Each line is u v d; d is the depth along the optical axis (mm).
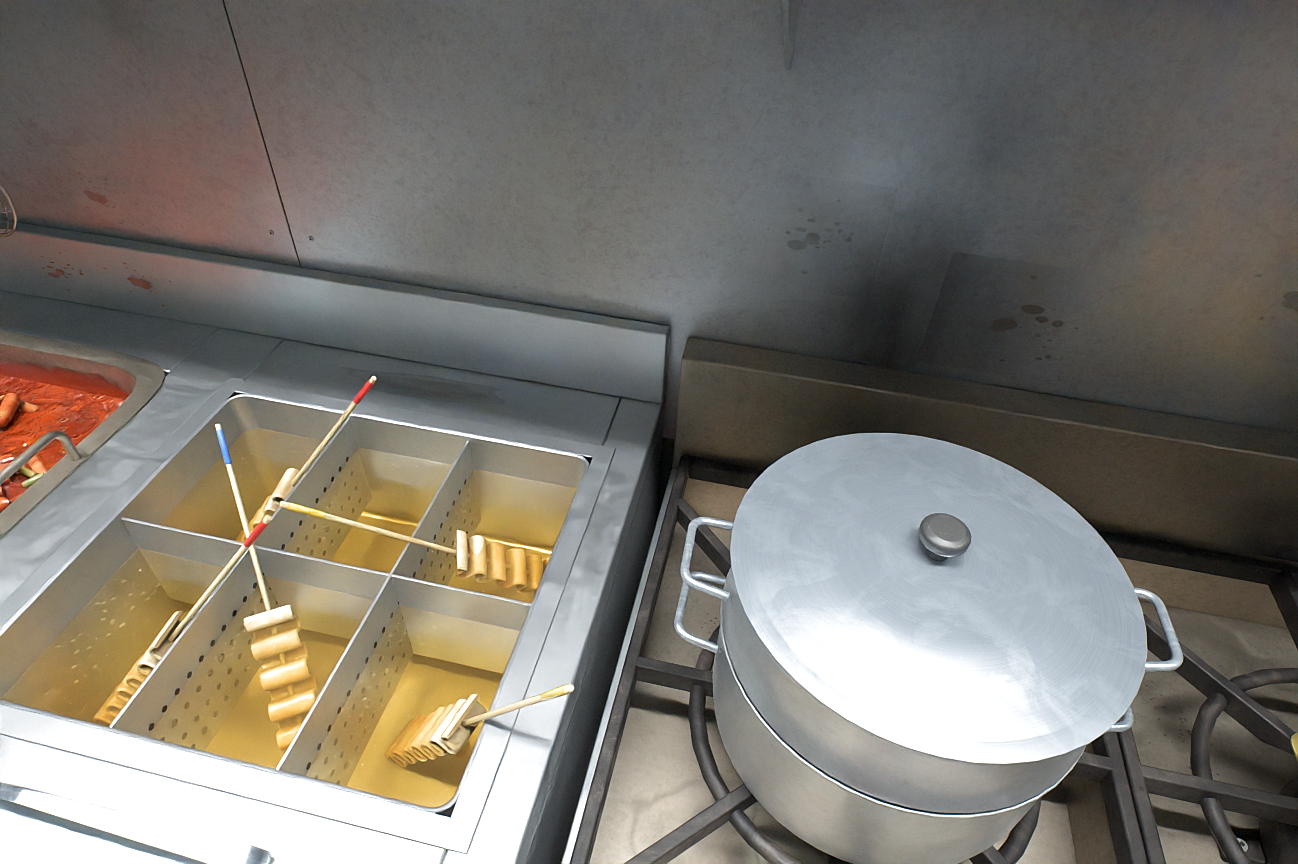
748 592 540
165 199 910
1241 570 853
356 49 744
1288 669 764
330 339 972
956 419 822
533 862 617
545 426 889
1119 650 516
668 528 850
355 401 756
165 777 584
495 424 888
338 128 803
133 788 577
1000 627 512
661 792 744
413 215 852
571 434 881
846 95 678
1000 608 523
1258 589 885
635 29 680
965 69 645
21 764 586
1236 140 637
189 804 570
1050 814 745
